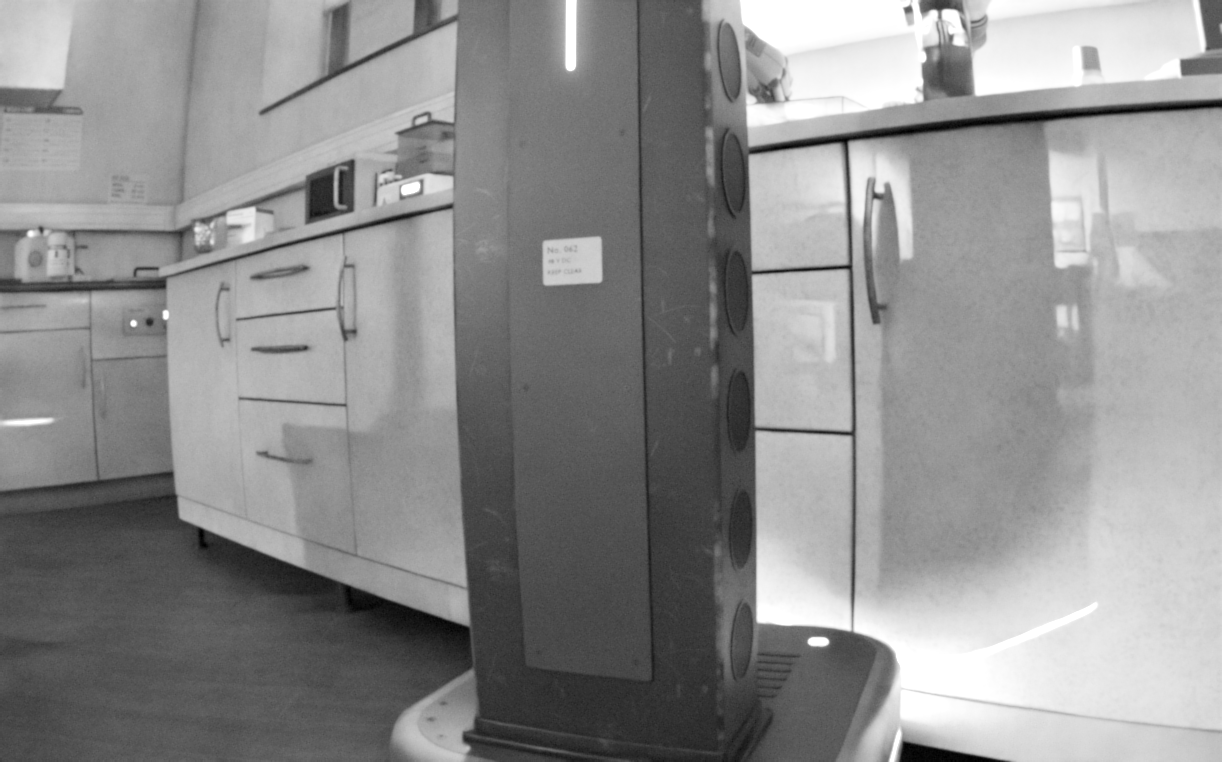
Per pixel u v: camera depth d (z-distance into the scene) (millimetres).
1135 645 856
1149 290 835
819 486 1090
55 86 2977
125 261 3606
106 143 3474
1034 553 927
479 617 700
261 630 1711
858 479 1057
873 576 1050
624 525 654
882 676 839
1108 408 870
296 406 1864
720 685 643
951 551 988
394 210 1557
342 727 1268
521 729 692
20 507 2755
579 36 644
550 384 666
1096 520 882
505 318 676
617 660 663
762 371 1131
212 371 2164
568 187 653
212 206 3444
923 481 1006
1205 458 807
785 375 1111
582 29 643
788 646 935
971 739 982
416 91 2585
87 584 1932
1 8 2703
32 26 2841
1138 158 830
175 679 1389
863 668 857
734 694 672
